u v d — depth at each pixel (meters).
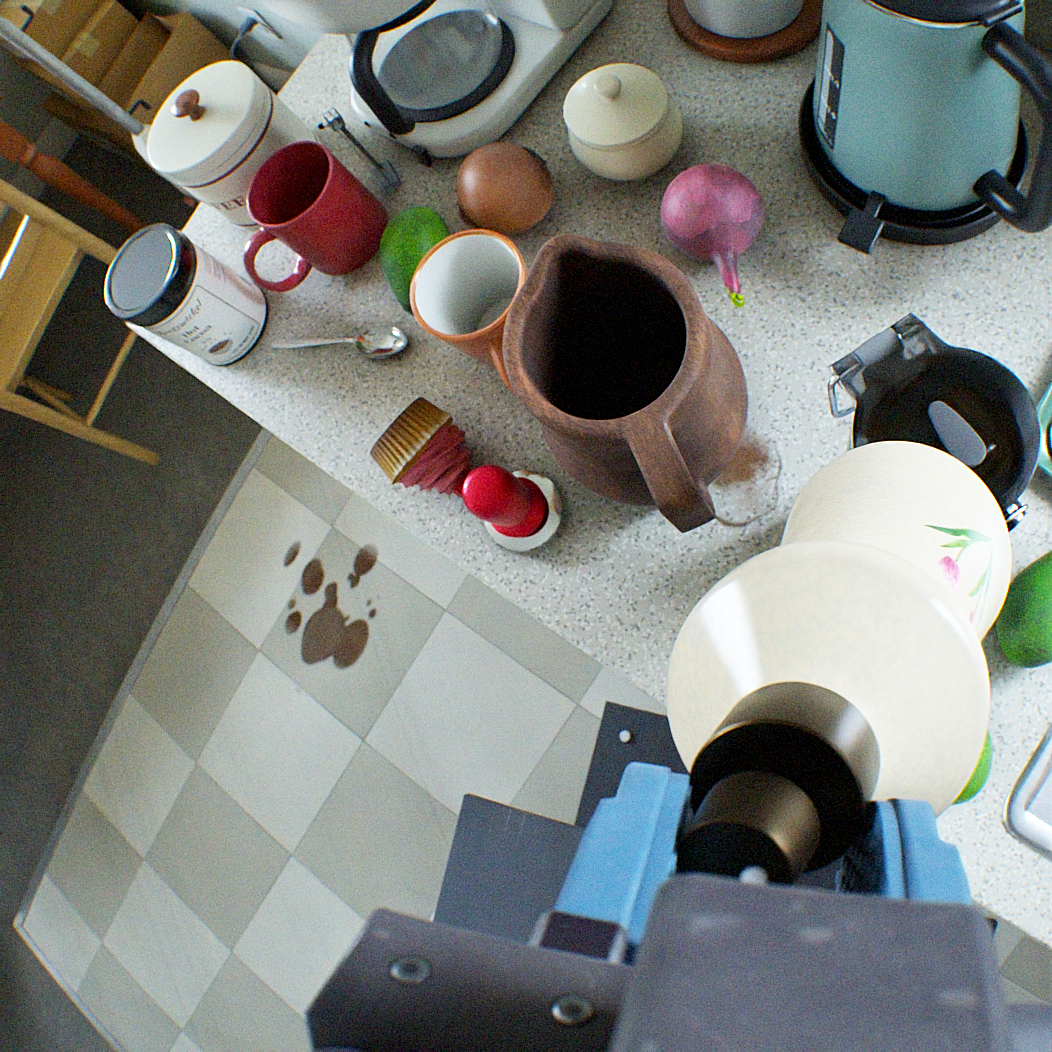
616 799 0.126
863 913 0.064
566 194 0.660
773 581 0.156
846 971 0.057
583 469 0.511
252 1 1.522
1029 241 0.533
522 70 0.663
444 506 0.642
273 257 0.746
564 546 0.606
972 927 0.060
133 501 1.924
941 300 0.549
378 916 0.090
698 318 0.423
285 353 0.719
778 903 0.066
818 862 0.130
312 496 1.755
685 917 0.064
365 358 0.690
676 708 0.172
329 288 0.717
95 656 1.883
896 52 0.405
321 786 1.627
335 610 1.686
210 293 0.657
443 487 0.609
